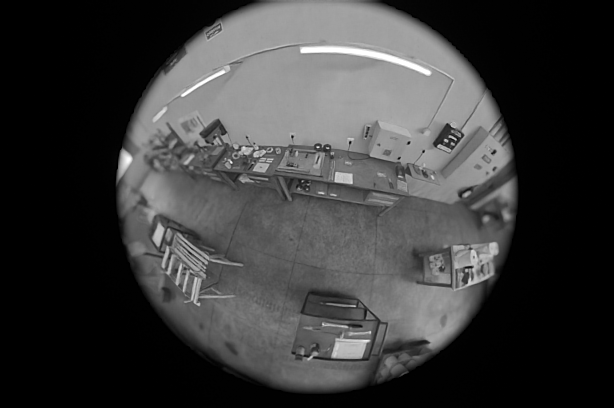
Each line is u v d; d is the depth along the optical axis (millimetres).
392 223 1930
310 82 951
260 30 452
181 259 931
